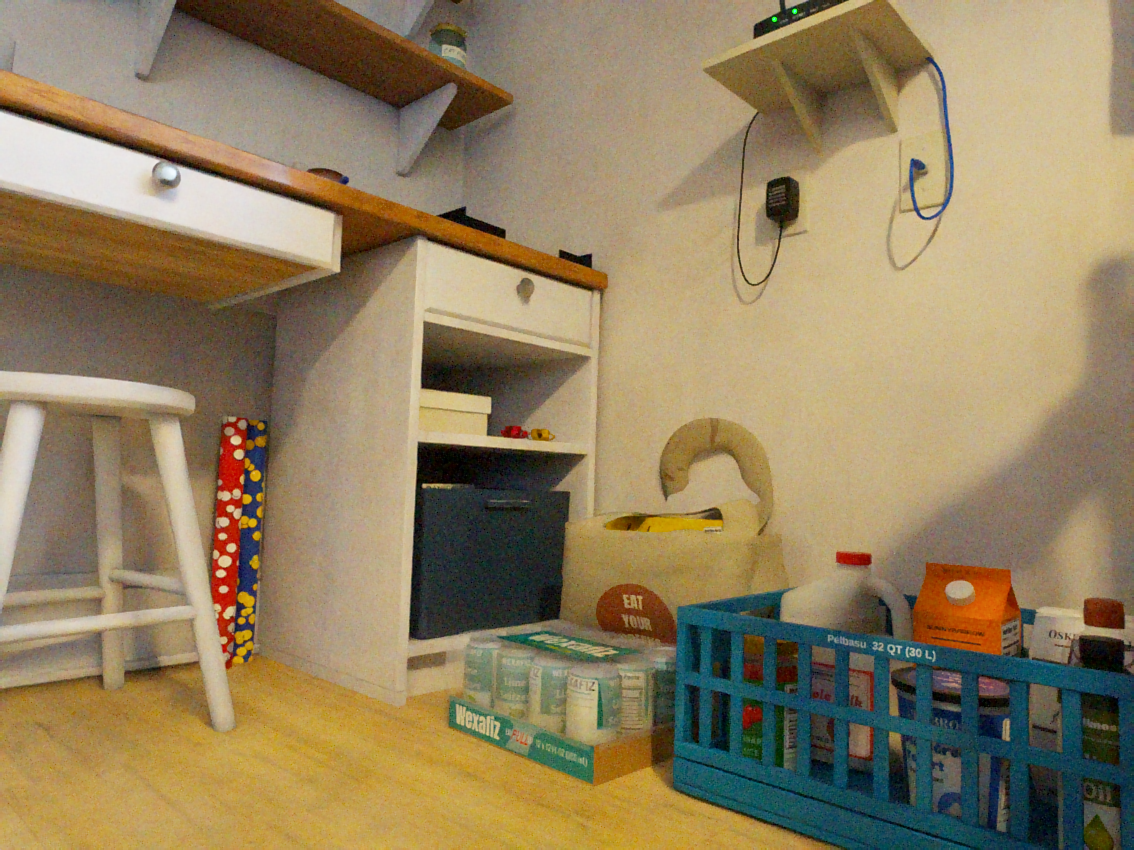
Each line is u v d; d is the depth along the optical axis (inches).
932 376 44.11
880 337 46.30
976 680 26.86
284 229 41.67
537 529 55.73
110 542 45.86
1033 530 40.13
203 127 57.35
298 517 55.55
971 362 42.77
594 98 63.90
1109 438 38.21
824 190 49.45
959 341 43.27
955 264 43.72
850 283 47.82
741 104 54.17
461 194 75.08
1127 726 23.97
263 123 60.72
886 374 45.89
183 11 56.20
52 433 49.91
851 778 35.48
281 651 55.81
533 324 55.16
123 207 35.94
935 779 28.61
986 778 27.95
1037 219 41.09
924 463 44.05
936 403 43.85
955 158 44.15
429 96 66.83
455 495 50.34
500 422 66.35
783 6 49.59
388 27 69.42
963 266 43.42
